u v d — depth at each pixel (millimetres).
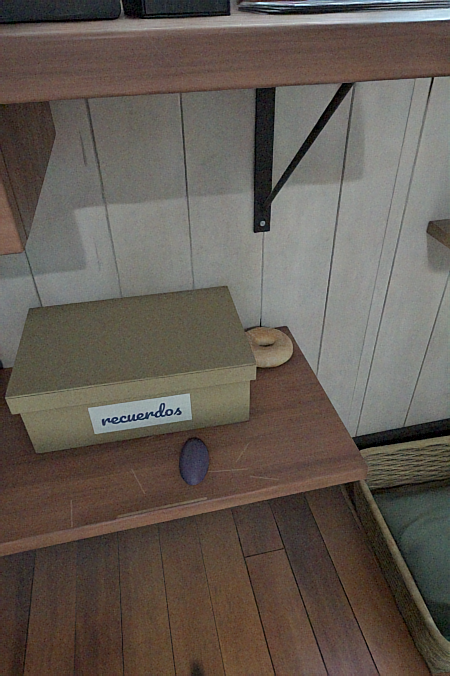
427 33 249
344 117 606
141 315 632
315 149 622
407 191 692
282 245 696
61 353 569
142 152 576
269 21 256
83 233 619
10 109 312
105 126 550
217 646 794
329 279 752
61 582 885
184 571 897
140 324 615
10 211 275
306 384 667
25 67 219
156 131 566
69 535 498
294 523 973
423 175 680
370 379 912
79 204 596
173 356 560
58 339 592
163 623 824
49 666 775
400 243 740
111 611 842
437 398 995
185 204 627
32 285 646
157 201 616
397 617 825
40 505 518
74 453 575
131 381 530
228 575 889
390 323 837
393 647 787
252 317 761
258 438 589
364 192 675
